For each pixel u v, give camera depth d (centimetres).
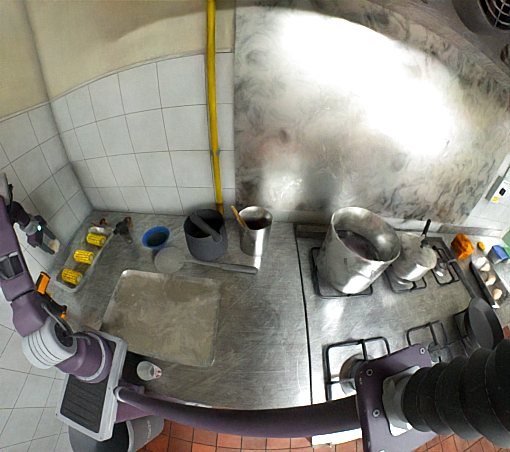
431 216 67.3
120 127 49.1
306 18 27.4
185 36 32.0
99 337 27.9
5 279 12.0
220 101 45.3
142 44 31.8
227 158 57.8
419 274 47.2
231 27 31.0
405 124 42.7
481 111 29.0
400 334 40.6
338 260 44.9
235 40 33.0
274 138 52.0
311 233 70.3
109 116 45.9
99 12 20.7
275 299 50.4
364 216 54.1
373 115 43.3
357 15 23.9
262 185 63.8
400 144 47.7
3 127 21.0
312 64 36.2
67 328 19.9
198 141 53.9
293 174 60.1
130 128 49.8
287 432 7.0
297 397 30.0
